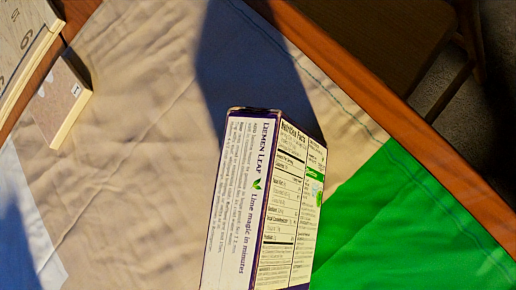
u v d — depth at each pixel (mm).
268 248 189
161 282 280
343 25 609
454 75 967
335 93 264
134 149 312
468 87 948
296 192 213
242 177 193
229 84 294
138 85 327
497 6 956
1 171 386
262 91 283
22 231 351
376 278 229
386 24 584
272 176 189
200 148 291
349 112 257
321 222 249
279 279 201
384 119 249
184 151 296
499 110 906
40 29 404
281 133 195
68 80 348
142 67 330
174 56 319
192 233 279
